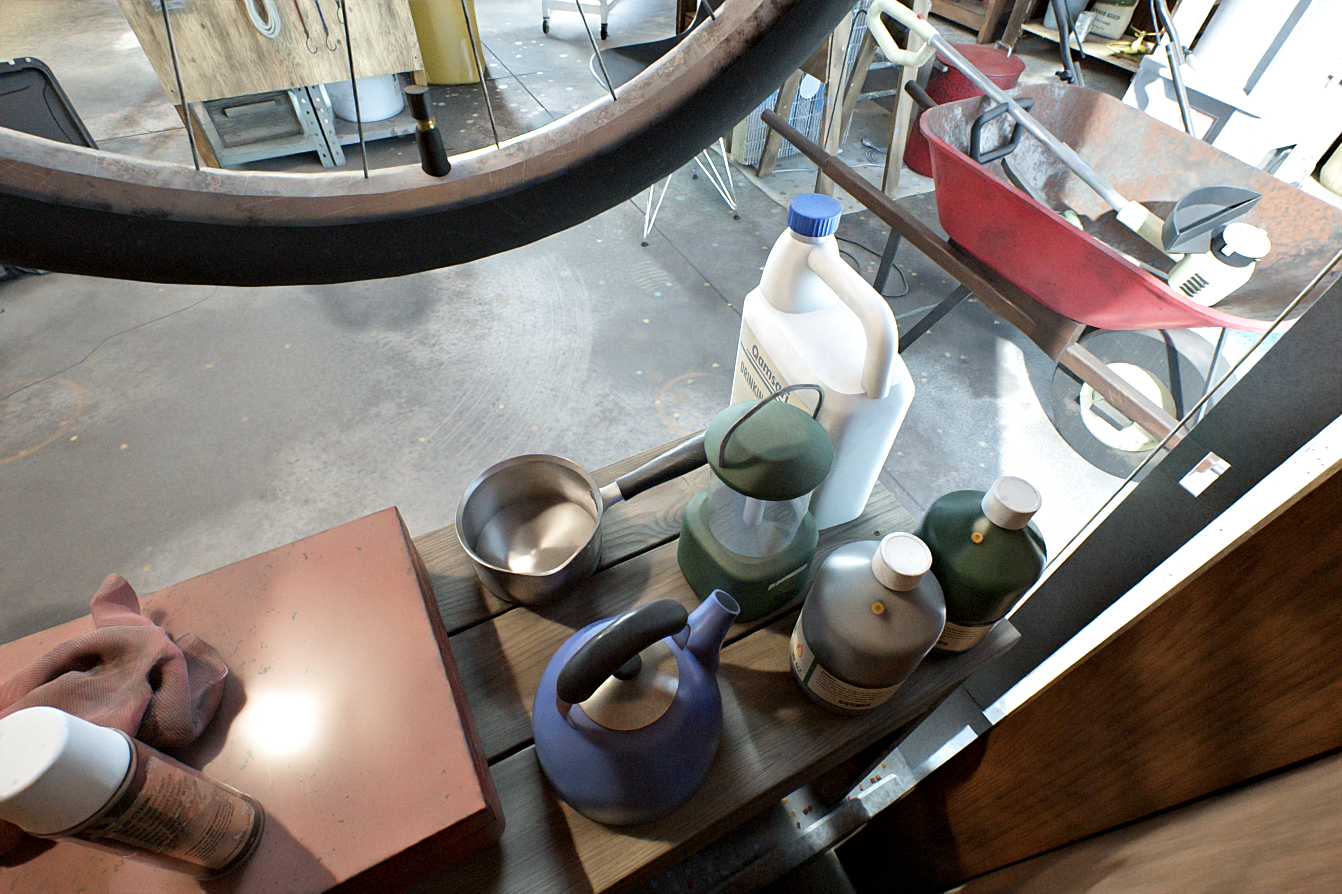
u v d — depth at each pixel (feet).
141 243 0.824
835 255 1.796
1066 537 4.593
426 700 1.483
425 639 1.580
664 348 5.837
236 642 1.564
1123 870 1.070
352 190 0.936
